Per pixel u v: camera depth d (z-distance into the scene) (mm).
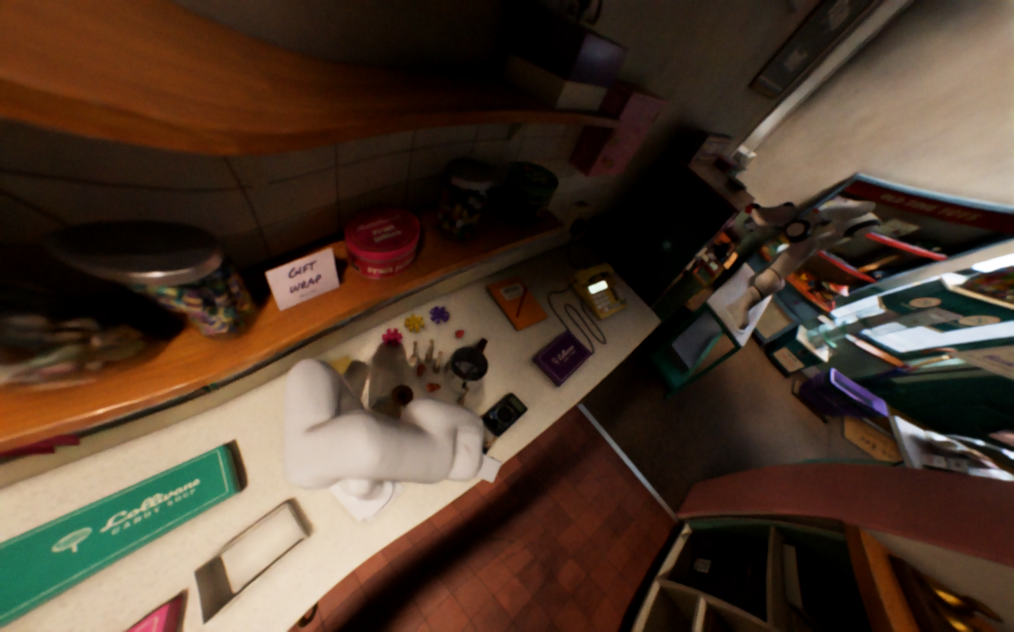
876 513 1045
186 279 304
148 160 322
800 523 1189
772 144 2639
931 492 1039
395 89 341
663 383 2372
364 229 528
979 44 2106
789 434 2529
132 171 324
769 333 3009
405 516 681
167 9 267
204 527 550
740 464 2153
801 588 1059
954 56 2140
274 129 225
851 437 2766
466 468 467
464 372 953
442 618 1173
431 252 629
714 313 1748
